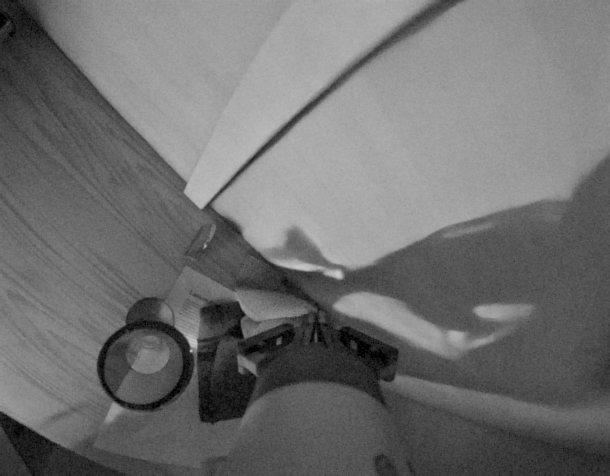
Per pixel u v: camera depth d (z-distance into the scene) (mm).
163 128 242
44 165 211
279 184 210
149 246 286
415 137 111
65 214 225
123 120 274
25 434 276
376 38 72
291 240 286
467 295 180
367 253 218
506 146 86
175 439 262
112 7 128
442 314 225
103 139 257
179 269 306
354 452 52
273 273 393
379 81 99
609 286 87
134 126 280
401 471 50
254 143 158
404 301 249
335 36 79
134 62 174
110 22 143
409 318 275
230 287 348
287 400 76
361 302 318
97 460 196
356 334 179
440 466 578
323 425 62
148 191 291
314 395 76
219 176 223
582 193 73
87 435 198
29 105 195
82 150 240
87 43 180
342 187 170
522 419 355
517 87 66
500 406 359
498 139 86
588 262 90
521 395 267
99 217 250
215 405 269
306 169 176
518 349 190
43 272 204
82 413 202
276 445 56
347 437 57
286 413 69
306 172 179
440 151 108
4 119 176
